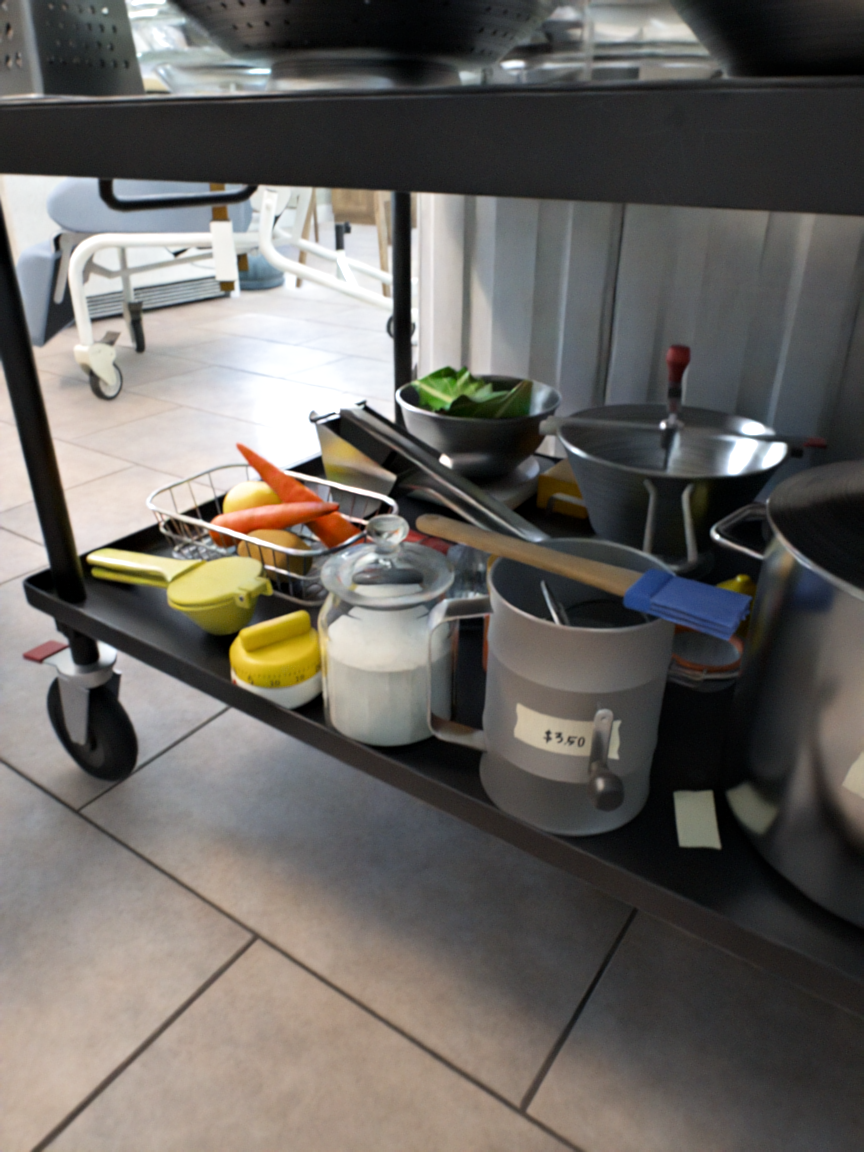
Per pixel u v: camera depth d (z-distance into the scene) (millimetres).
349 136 356
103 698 781
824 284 815
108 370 2021
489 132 320
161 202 794
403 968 655
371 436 846
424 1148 537
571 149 305
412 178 347
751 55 287
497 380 1014
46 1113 553
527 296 1002
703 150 280
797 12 257
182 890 721
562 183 312
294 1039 602
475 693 618
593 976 651
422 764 547
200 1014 618
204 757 877
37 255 1905
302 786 840
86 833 779
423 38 379
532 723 462
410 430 922
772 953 404
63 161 467
